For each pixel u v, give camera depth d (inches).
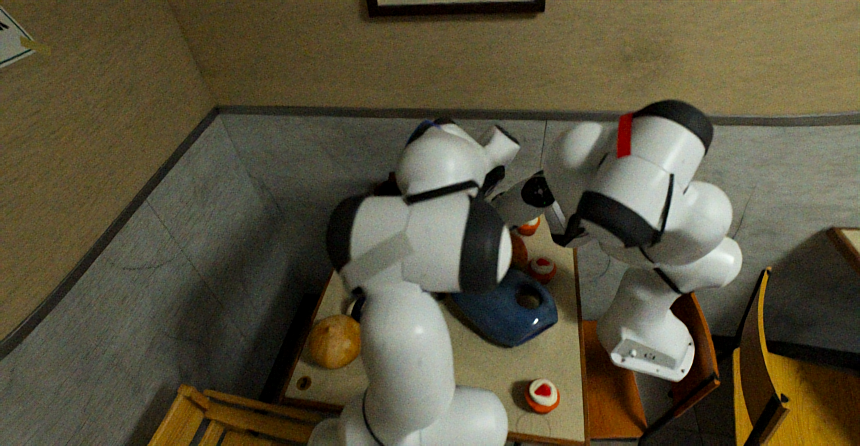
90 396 40.45
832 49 38.57
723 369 69.59
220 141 56.75
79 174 37.99
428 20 42.85
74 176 37.56
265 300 70.13
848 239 49.18
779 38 38.30
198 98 52.19
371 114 51.46
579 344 43.80
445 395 21.73
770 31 38.01
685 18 38.36
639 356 41.18
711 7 37.39
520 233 54.09
